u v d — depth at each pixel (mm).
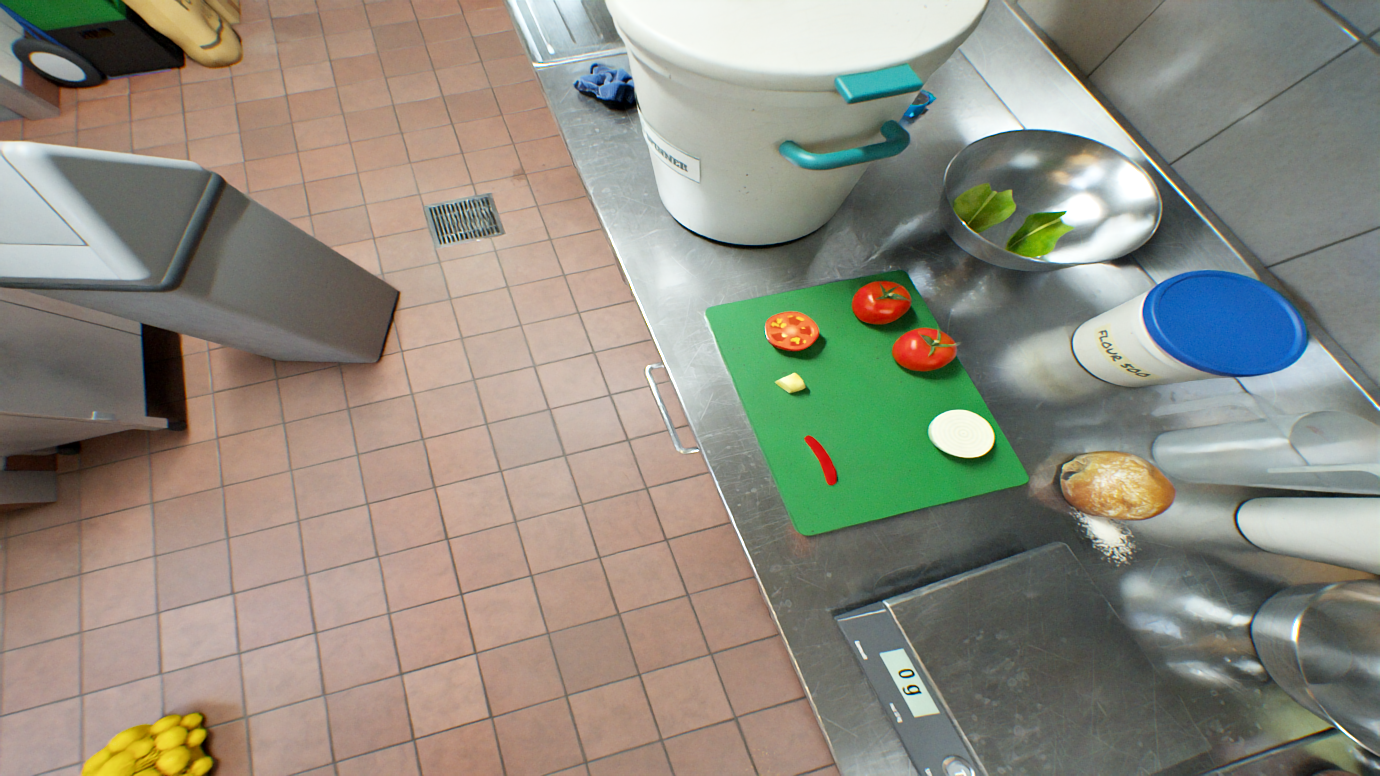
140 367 1285
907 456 503
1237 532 497
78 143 1737
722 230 567
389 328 1503
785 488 491
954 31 329
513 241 1610
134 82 1835
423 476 1352
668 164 485
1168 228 556
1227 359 441
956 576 448
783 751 1145
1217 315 456
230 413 1409
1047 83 620
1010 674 414
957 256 605
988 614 430
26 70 1726
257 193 1669
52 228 761
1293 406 512
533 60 711
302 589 1255
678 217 593
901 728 420
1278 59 436
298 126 1770
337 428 1397
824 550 488
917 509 486
